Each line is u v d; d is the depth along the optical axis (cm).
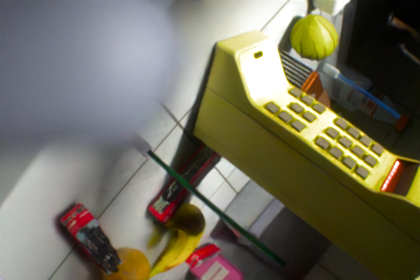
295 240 70.8
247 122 26.2
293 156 24.7
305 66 34.2
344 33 48.2
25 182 18.2
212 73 26.3
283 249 70.5
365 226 23.0
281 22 31.3
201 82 27.1
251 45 25.6
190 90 26.5
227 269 60.5
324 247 70.3
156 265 43.5
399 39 69.1
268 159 26.4
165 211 32.3
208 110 28.2
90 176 23.0
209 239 60.7
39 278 24.9
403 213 20.6
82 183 22.7
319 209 25.1
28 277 23.6
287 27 32.9
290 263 70.0
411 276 21.9
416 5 83.0
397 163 24.3
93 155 22.0
